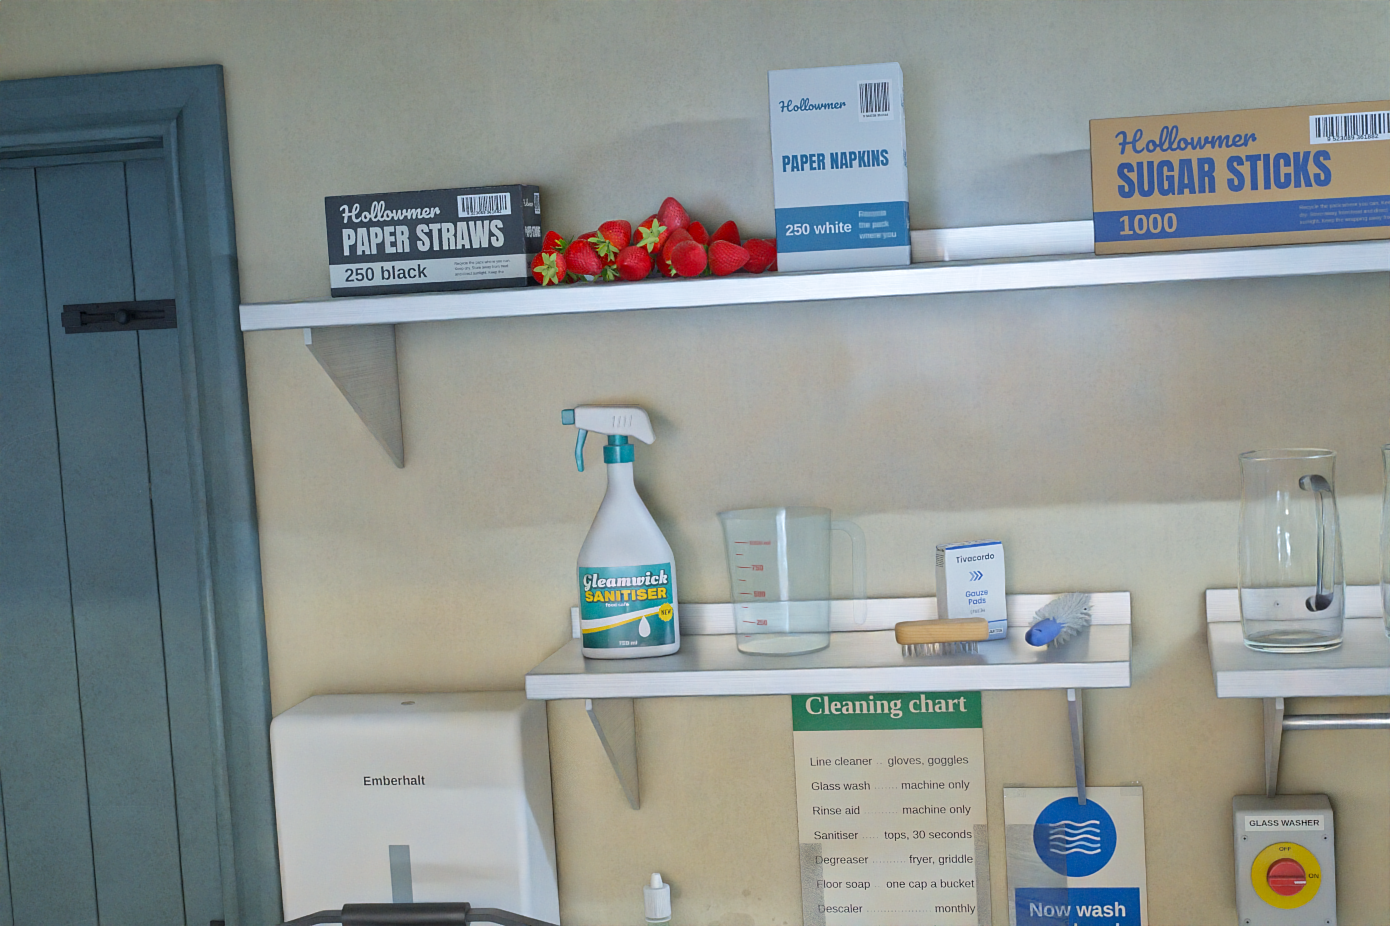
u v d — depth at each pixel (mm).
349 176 2604
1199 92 2420
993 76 2458
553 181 2560
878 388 2517
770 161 2513
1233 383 2445
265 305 2323
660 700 2600
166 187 2646
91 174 2827
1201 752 2493
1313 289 2420
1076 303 2467
